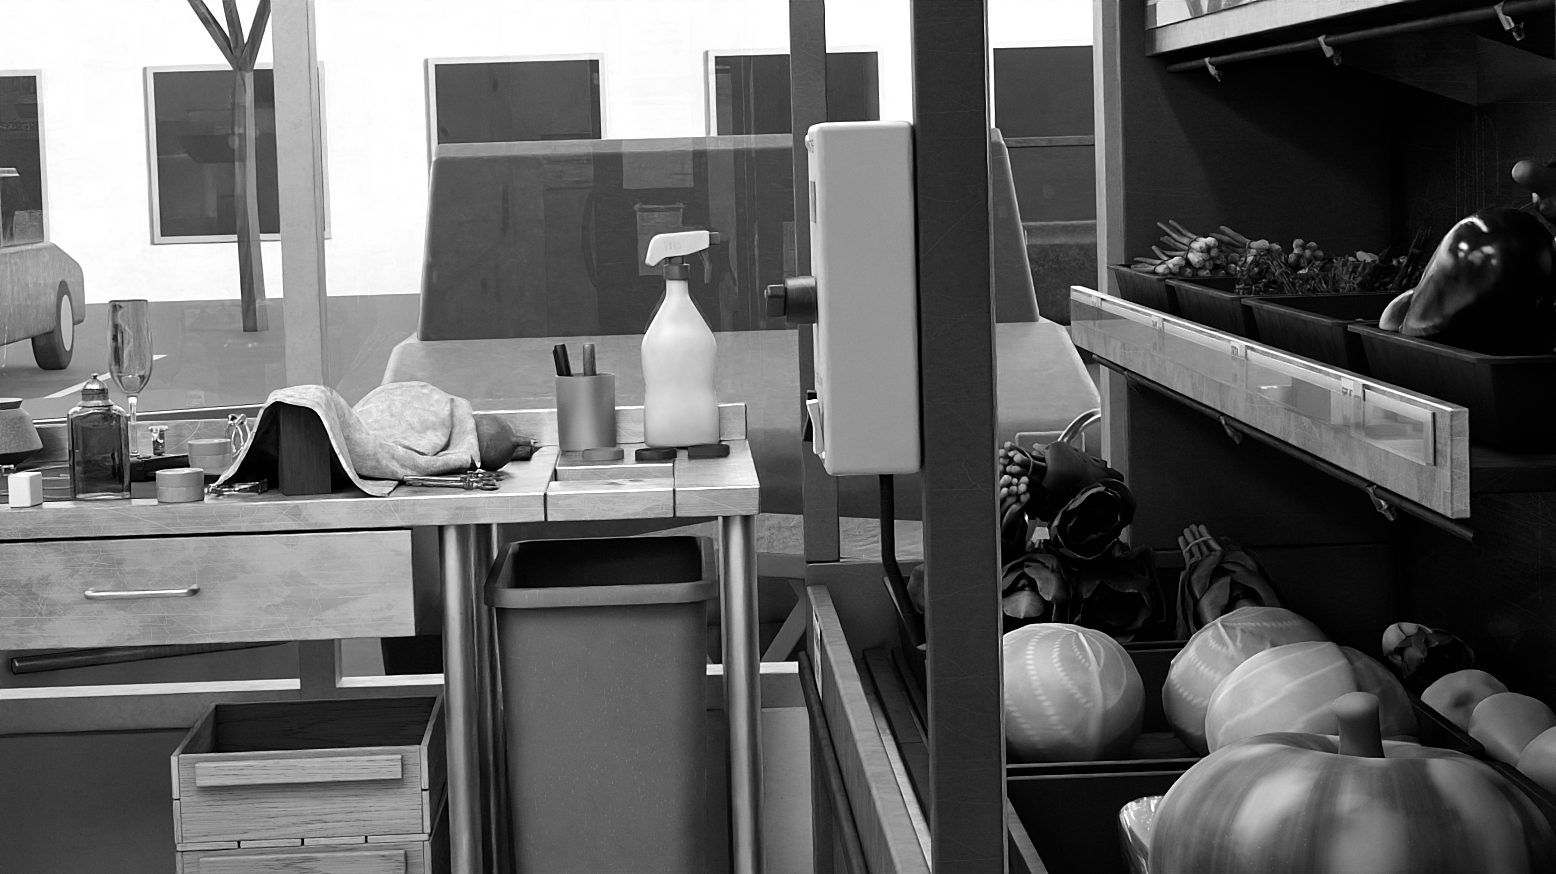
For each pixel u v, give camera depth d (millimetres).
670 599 3758
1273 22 2813
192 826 3800
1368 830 1928
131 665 5756
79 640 3701
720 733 4376
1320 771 1967
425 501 3694
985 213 1794
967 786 1821
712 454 4075
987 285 1797
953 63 1786
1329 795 1950
